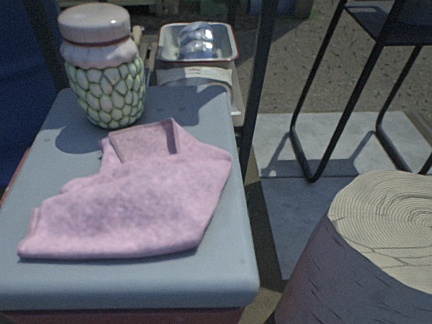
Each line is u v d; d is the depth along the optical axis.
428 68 1.267
